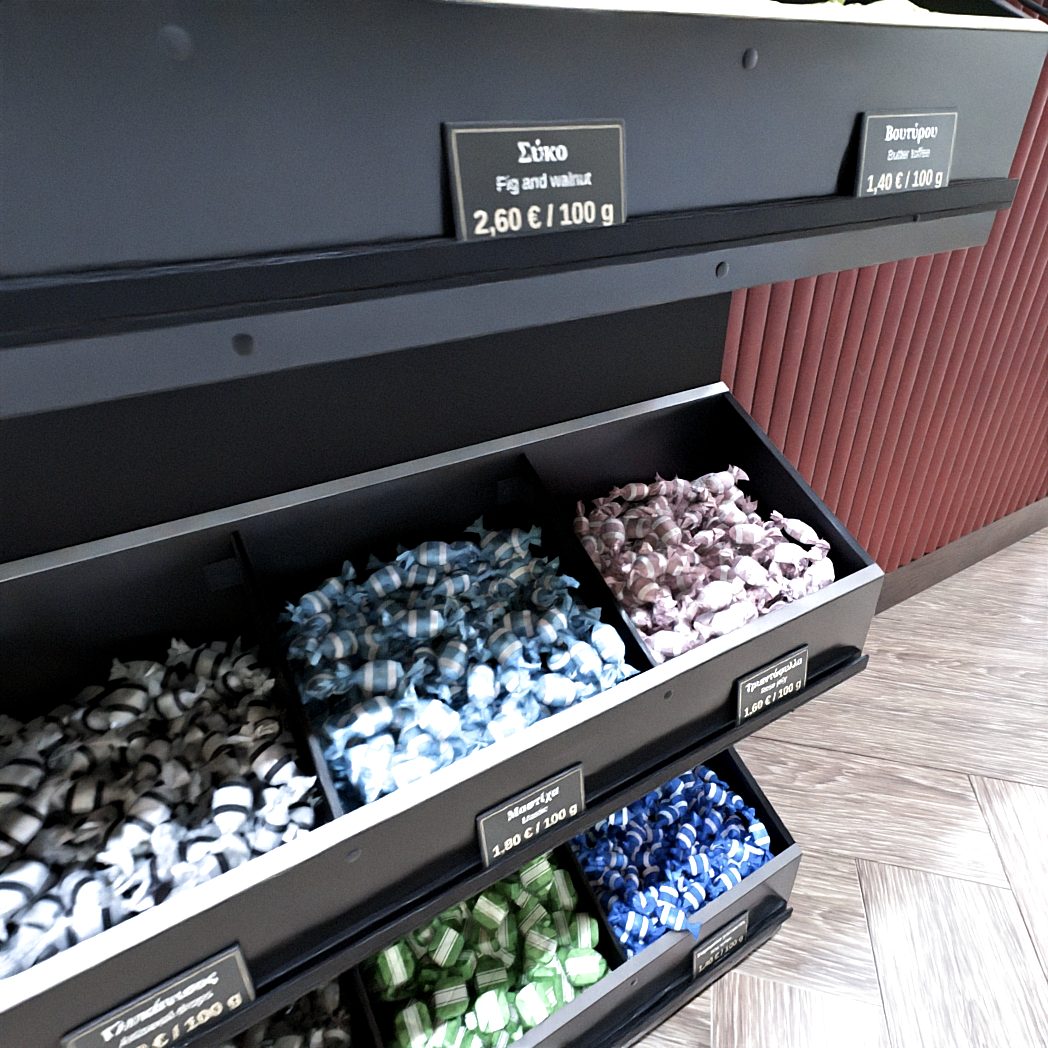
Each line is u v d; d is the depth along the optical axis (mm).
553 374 533
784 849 726
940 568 1343
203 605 452
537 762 409
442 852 398
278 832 363
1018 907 820
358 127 217
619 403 581
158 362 216
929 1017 722
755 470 617
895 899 827
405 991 607
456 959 601
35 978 296
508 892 660
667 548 550
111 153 189
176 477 420
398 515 501
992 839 894
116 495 407
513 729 404
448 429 505
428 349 470
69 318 189
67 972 299
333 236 227
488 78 231
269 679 441
